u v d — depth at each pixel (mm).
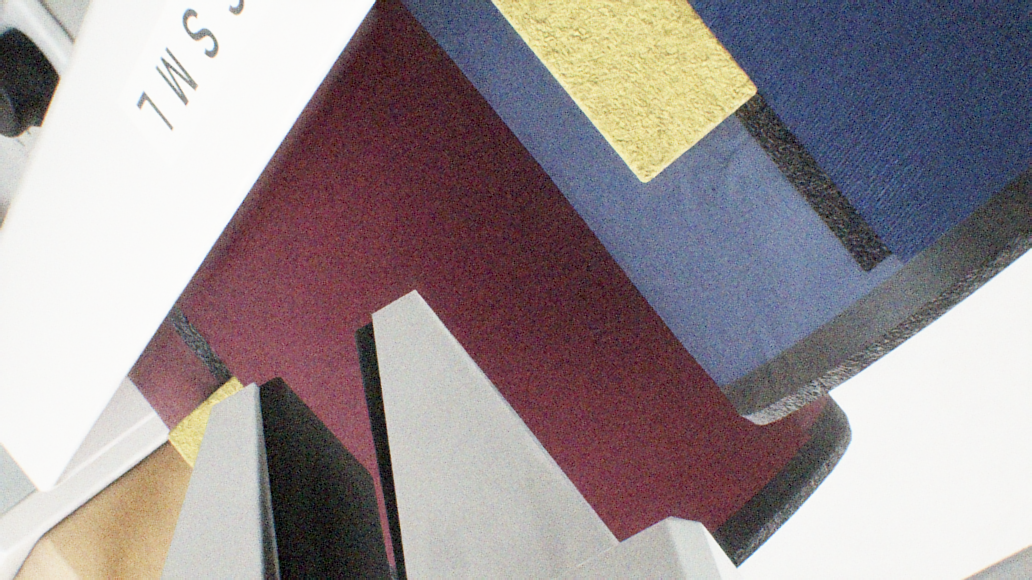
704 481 404
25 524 590
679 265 301
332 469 138
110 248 387
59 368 448
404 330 133
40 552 609
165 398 440
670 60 275
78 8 798
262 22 296
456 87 414
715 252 293
